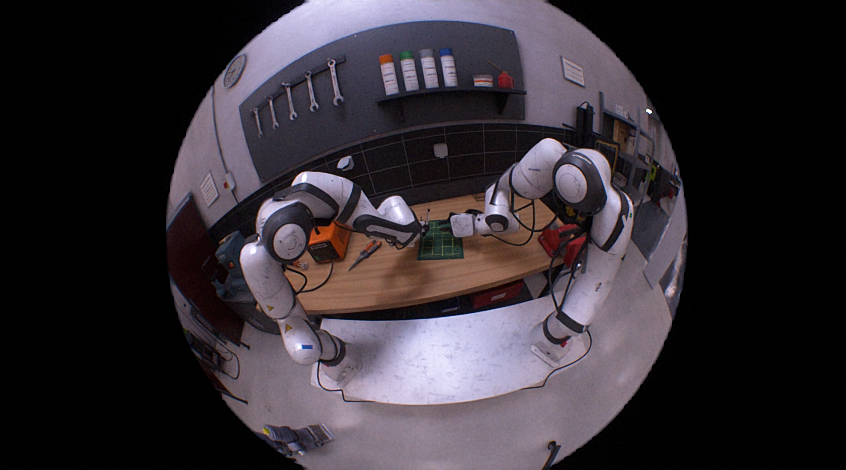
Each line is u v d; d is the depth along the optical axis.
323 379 0.516
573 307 0.293
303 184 0.296
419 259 0.853
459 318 0.706
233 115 0.452
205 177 0.575
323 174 0.344
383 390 0.498
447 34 0.508
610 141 0.614
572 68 0.537
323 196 0.325
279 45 0.270
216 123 0.370
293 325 0.354
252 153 0.714
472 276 0.740
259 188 0.919
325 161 0.942
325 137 0.828
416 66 0.650
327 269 0.888
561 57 0.497
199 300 0.535
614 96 0.552
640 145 0.845
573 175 0.211
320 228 0.894
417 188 1.150
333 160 0.950
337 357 0.493
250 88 0.398
